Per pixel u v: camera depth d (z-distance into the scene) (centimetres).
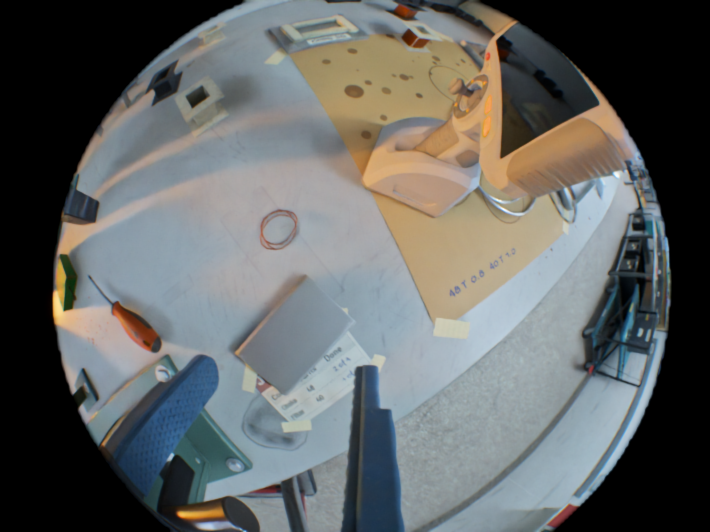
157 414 8.5
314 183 25.3
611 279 191.7
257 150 23.6
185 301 22.5
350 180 26.2
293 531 47.4
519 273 32.3
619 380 123.3
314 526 118.8
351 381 27.0
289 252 25.1
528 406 155.4
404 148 23.8
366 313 27.2
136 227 20.4
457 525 126.1
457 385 135.9
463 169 20.2
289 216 24.5
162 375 20.0
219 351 23.6
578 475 91.4
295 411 25.6
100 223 18.3
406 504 134.2
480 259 30.3
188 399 11.5
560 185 7.3
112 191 18.6
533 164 7.4
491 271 30.8
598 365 162.1
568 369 168.5
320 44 23.5
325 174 25.5
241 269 24.0
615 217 200.3
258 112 23.2
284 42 21.9
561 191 34.3
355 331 27.0
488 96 11.1
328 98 25.0
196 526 6.0
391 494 6.2
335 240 26.1
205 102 17.7
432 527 134.8
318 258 25.8
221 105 21.8
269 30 21.0
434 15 28.6
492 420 145.7
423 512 138.9
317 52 24.0
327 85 24.8
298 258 25.3
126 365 20.3
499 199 30.5
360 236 26.7
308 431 26.1
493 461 151.2
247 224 23.9
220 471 22.1
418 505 136.8
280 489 68.8
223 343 23.7
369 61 25.8
